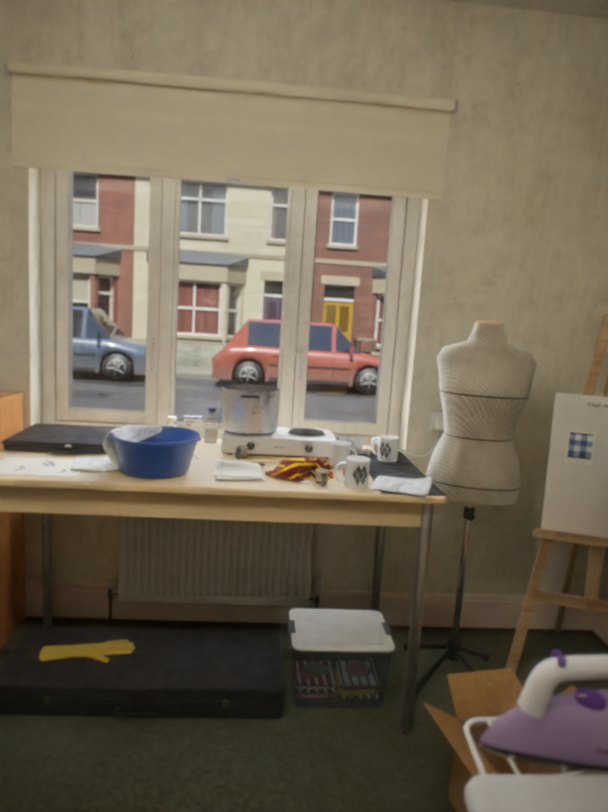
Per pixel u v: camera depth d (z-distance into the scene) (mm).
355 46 2383
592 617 2851
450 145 2469
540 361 2645
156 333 2655
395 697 2248
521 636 2303
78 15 2299
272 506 1891
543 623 2839
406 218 2635
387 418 2788
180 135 2379
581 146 2505
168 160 2392
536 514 2764
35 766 1797
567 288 2600
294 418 2759
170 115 2365
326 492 1851
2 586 2388
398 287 2692
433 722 2117
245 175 2420
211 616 2722
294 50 2370
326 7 2352
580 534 2209
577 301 2612
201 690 2043
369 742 1995
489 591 2812
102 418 2701
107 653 2200
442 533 2748
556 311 2613
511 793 702
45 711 2018
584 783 725
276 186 2431
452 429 2188
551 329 2625
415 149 2447
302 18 2353
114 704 2030
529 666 2514
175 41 2337
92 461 2001
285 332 2680
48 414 2671
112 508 1858
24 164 2353
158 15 2317
